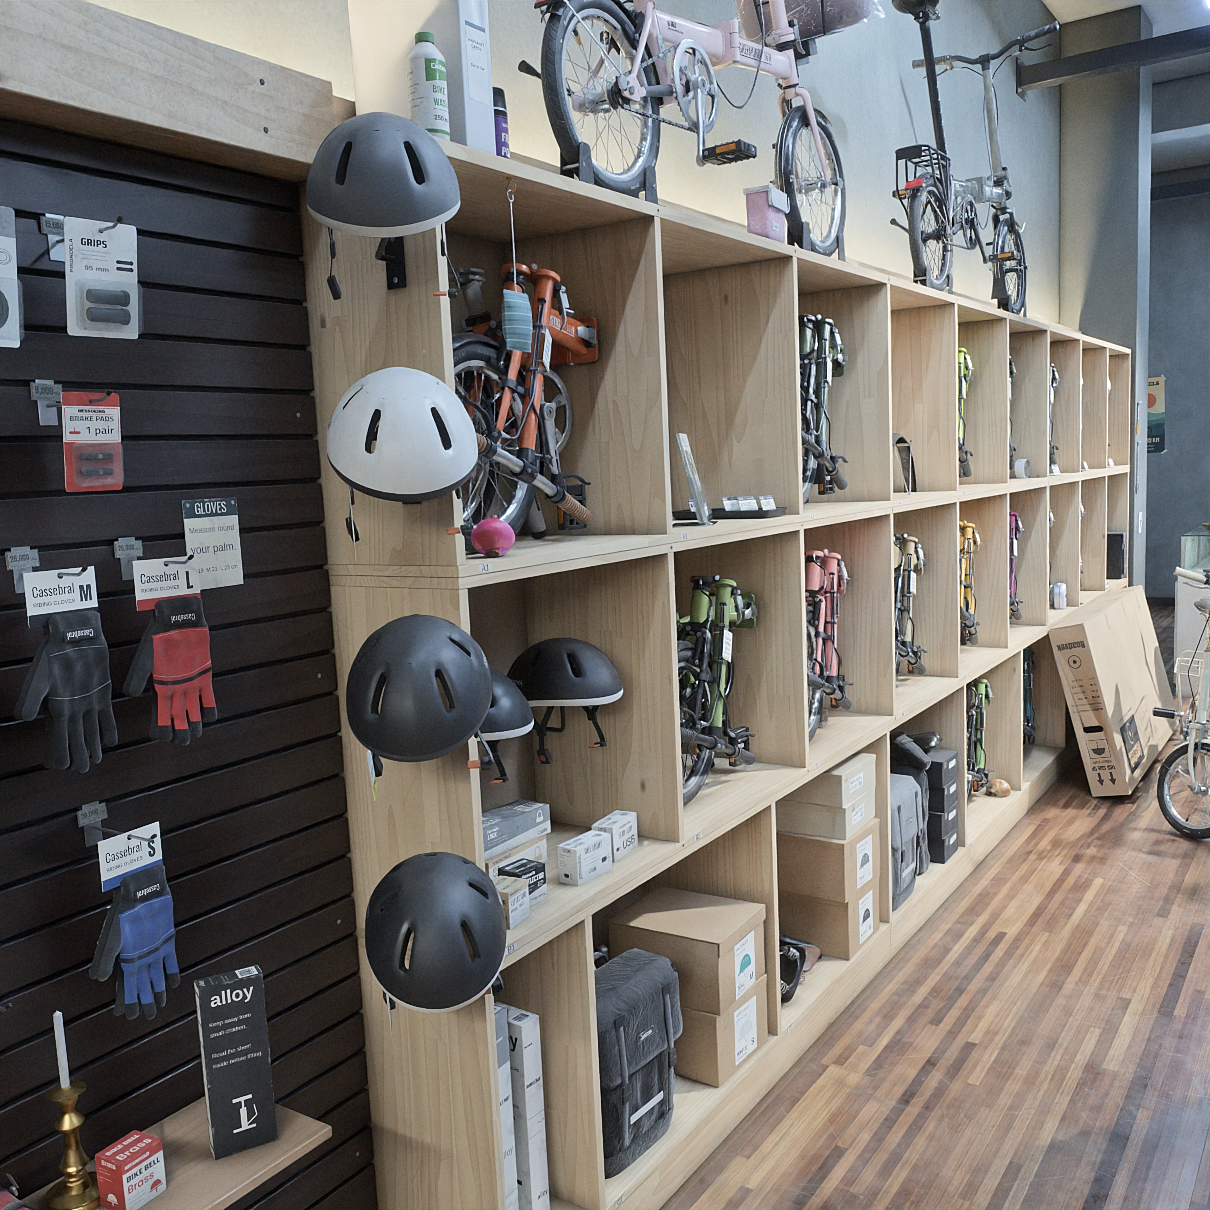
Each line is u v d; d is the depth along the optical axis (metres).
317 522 2.005
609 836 2.320
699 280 3.002
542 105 2.638
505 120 2.169
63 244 1.588
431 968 1.614
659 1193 2.461
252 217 1.853
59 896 1.617
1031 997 3.330
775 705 3.044
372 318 1.880
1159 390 10.722
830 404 3.540
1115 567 6.753
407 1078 2.079
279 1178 1.966
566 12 2.097
